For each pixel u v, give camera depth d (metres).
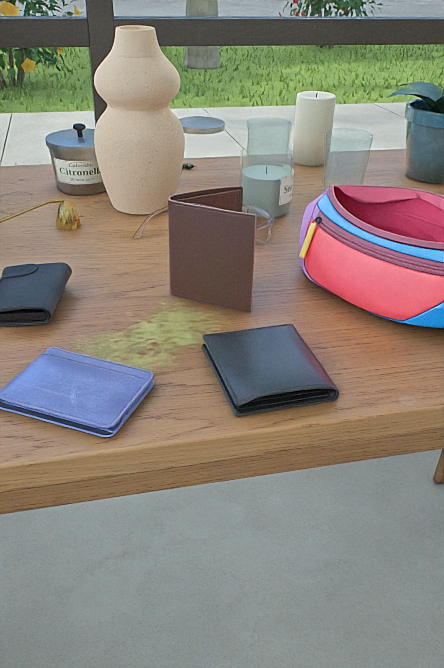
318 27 1.339
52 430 0.547
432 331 0.702
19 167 1.157
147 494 1.483
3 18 1.206
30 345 0.659
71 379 0.586
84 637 1.178
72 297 0.748
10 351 0.649
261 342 0.643
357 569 1.319
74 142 1.004
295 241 0.902
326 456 0.652
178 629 1.196
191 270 0.726
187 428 0.554
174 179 0.963
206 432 0.550
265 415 0.571
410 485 1.527
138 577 1.290
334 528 1.410
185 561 1.326
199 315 0.720
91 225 0.934
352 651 1.167
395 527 1.416
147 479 0.613
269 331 0.662
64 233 0.907
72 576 1.289
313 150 1.188
